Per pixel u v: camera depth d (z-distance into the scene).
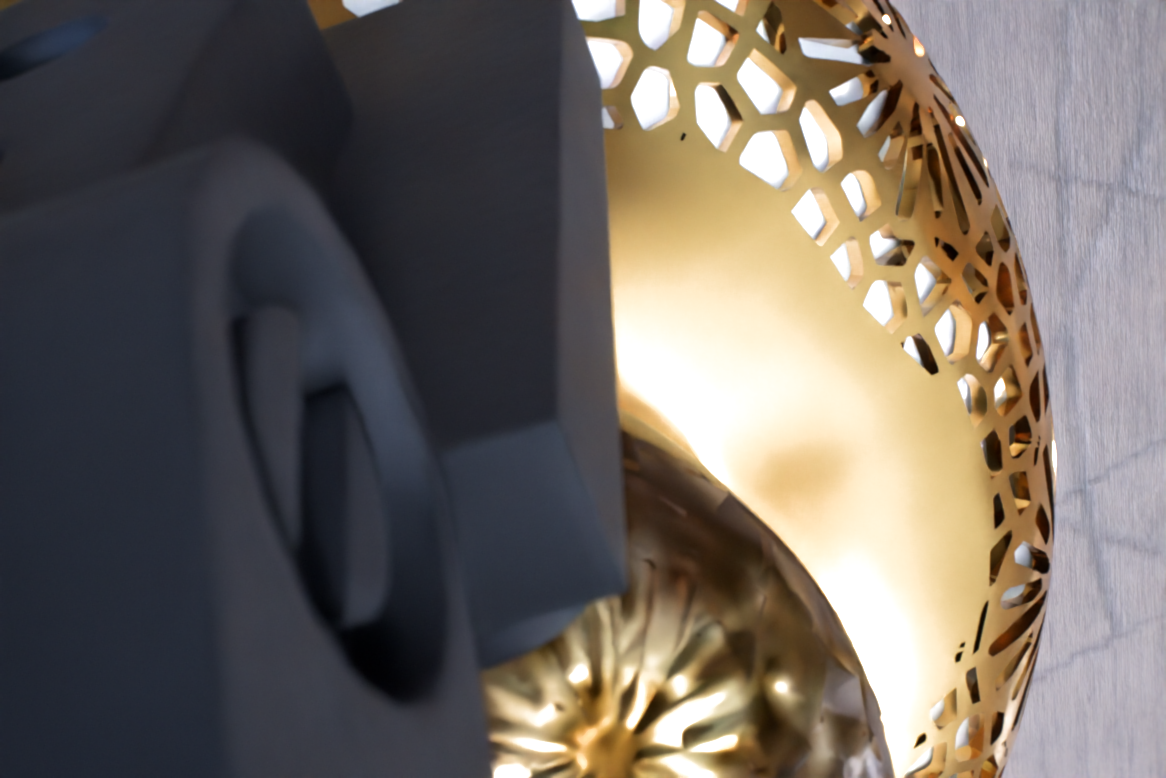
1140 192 0.152
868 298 0.093
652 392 0.086
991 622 0.103
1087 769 0.174
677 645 0.066
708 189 0.086
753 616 0.069
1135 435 0.161
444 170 0.053
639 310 0.085
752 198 0.087
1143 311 0.157
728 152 0.086
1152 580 0.168
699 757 0.067
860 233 0.091
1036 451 0.104
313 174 0.053
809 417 0.091
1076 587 0.165
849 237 0.090
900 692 0.100
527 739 0.063
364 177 0.055
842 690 0.073
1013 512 0.102
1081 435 0.159
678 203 0.085
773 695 0.069
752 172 0.089
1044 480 0.106
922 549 0.098
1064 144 0.148
